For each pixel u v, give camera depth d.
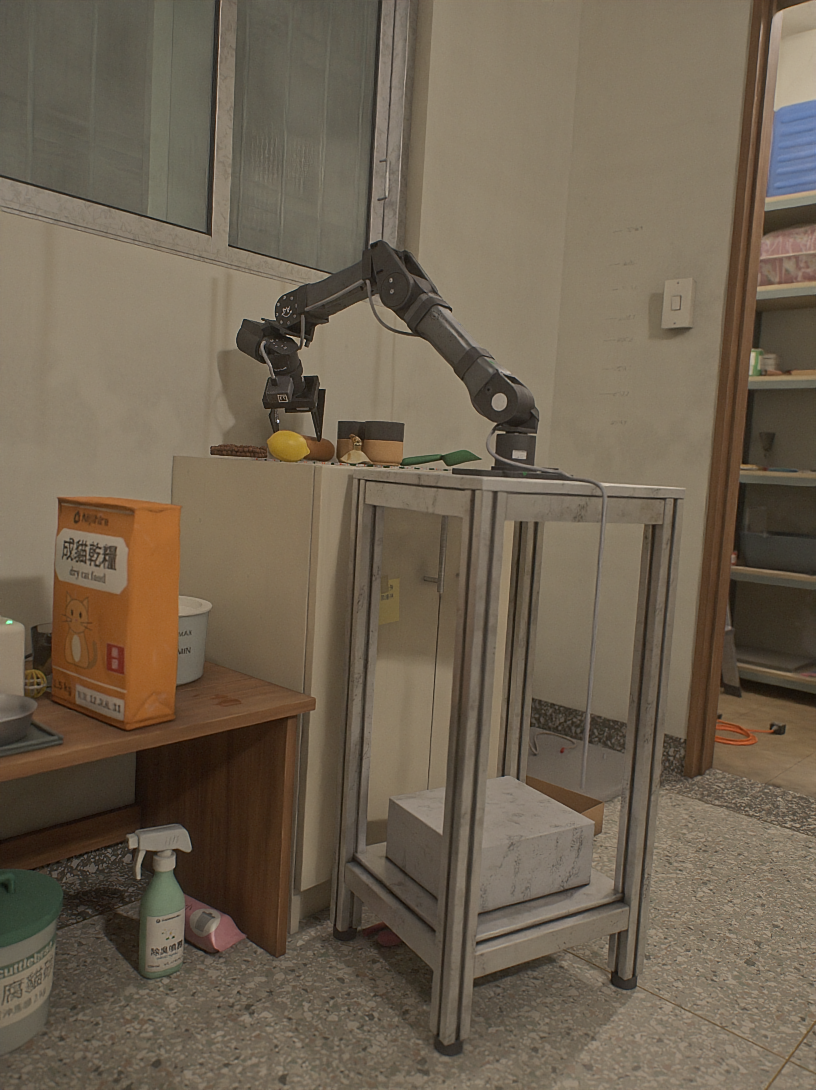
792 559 3.181
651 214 2.324
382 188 2.082
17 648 1.154
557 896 1.301
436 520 1.556
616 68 2.382
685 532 2.282
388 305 1.385
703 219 2.227
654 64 2.306
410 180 2.072
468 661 1.100
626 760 1.313
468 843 1.134
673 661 2.315
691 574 2.274
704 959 1.423
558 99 2.415
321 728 1.397
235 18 1.691
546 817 1.344
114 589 1.116
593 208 2.442
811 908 1.617
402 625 1.518
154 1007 1.219
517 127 2.292
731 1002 1.309
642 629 1.287
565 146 2.463
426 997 1.278
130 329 1.535
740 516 3.636
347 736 1.383
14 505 1.416
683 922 1.538
